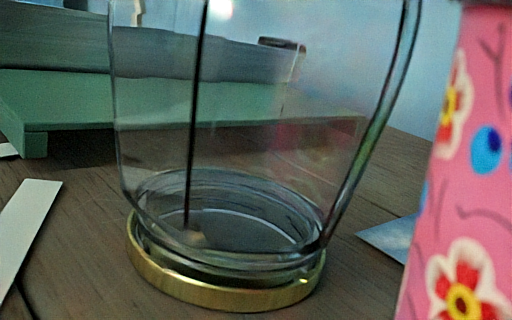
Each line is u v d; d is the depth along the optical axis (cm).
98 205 17.2
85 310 11.8
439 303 6.9
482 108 6.1
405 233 19.5
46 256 13.6
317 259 16.3
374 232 19.0
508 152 5.6
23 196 16.2
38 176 18.5
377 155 31.6
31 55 26.6
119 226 16.0
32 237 13.9
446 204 6.8
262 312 13.1
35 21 26.0
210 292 12.4
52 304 11.7
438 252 7.0
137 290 12.9
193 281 12.4
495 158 5.8
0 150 19.6
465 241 6.3
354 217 20.7
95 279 13.0
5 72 24.3
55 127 18.4
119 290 12.8
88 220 16.0
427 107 39.7
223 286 12.4
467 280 6.3
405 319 8.1
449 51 37.8
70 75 26.6
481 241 6.1
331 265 16.3
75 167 20.0
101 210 16.8
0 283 11.7
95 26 28.4
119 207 17.3
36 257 13.4
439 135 7.4
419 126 40.4
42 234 14.6
